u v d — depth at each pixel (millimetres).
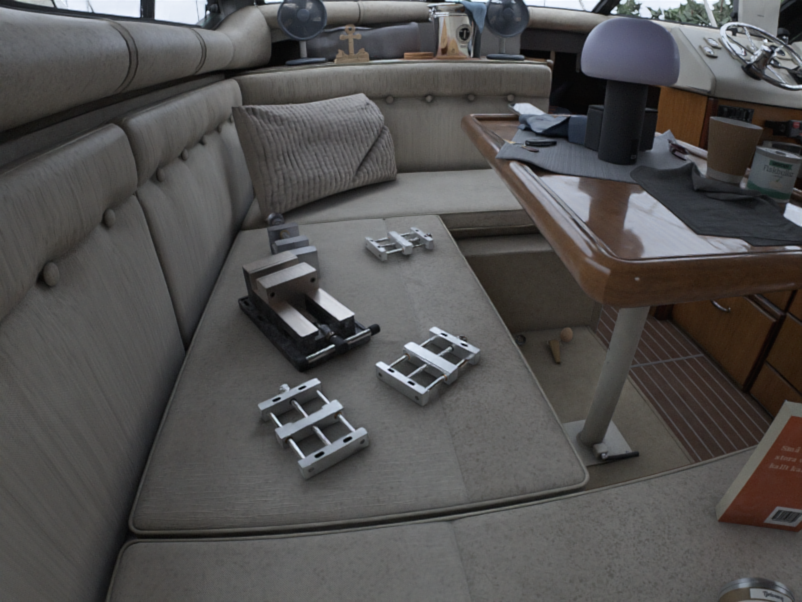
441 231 1181
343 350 702
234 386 679
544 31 2066
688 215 559
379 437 587
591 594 390
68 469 400
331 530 483
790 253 428
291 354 711
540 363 1394
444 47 1649
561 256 491
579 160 803
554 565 424
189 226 878
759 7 1500
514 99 1623
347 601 403
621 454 1040
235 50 1274
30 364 372
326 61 1601
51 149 443
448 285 926
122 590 399
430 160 1696
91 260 512
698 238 496
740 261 414
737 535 415
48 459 370
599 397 1007
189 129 901
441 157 1694
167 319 738
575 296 1482
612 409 1009
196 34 920
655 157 852
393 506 505
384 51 1740
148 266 681
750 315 1454
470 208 1333
